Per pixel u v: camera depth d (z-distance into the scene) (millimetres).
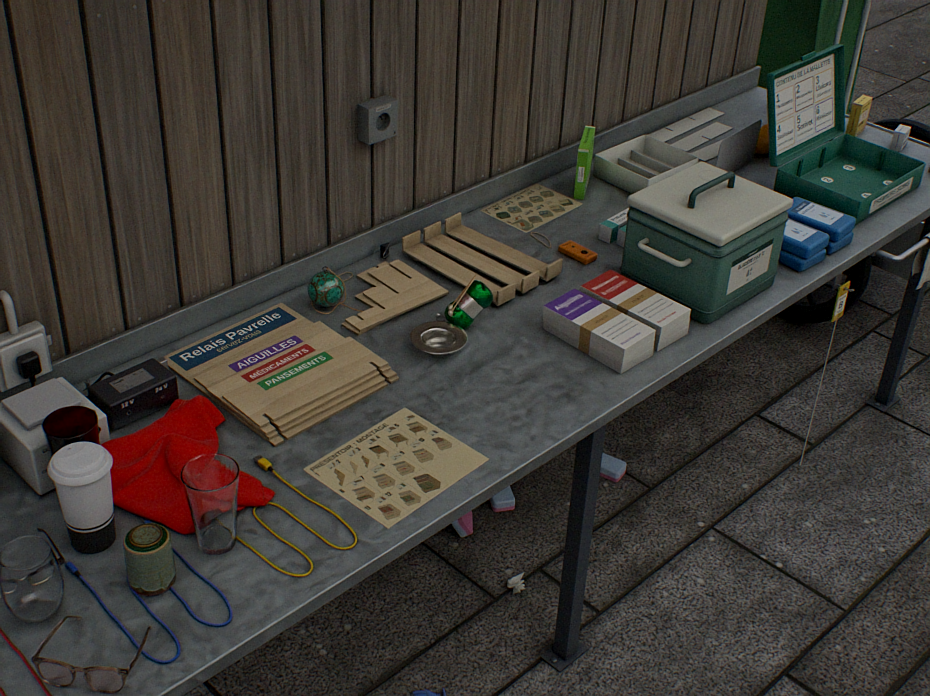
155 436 2119
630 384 2339
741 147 3098
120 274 2273
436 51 2610
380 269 2641
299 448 2147
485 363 2381
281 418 2187
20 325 2160
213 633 1788
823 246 2727
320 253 2600
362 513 2013
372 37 2466
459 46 2657
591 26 2953
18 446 1997
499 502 3163
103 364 2311
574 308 2447
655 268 2556
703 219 2460
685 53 3302
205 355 2362
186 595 1849
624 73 3134
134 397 2161
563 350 2428
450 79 2679
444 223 2847
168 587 1851
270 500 2032
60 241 2145
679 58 3284
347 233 2656
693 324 2522
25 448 1974
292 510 2013
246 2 2207
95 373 2306
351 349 2364
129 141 2157
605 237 2793
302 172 2484
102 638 1773
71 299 2214
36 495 2023
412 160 2704
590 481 2468
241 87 2282
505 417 2241
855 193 3038
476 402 2276
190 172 2282
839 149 3199
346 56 2434
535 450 2164
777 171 3002
